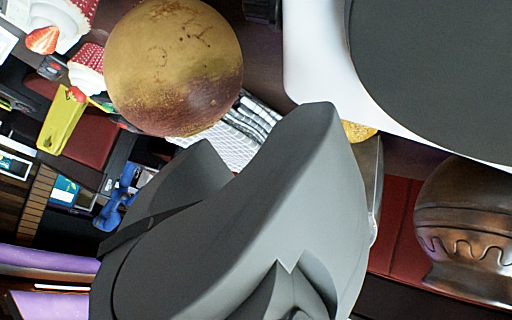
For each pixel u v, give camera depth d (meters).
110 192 1.727
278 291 0.072
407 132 0.181
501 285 0.191
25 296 2.648
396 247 0.742
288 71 0.165
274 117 0.347
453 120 0.125
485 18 0.068
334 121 0.111
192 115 0.184
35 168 4.835
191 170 0.143
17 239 4.597
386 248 0.753
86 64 0.321
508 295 0.186
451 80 0.100
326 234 0.093
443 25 0.078
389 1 0.079
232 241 0.072
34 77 1.960
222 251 0.071
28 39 0.189
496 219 0.190
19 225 4.613
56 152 1.182
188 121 0.188
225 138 0.336
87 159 1.778
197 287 0.066
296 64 0.155
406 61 0.102
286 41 0.140
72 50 0.376
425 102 0.121
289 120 0.118
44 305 2.694
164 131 0.194
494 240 0.190
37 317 2.396
